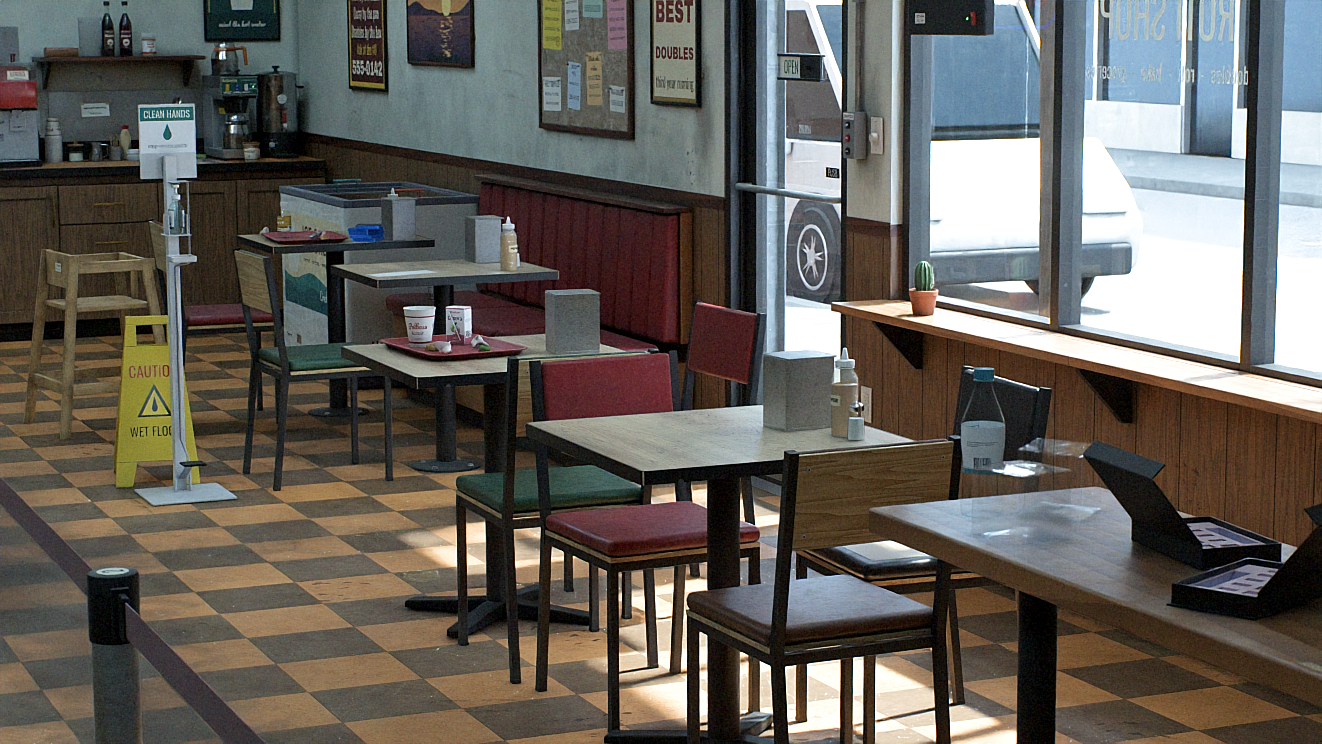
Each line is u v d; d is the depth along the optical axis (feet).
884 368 26.767
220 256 44.437
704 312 24.602
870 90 26.671
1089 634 22.793
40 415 35.430
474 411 34.300
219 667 21.807
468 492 22.003
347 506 28.835
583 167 34.206
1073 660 21.891
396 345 23.384
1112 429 22.889
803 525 16.513
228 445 32.912
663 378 21.106
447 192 38.994
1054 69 23.641
